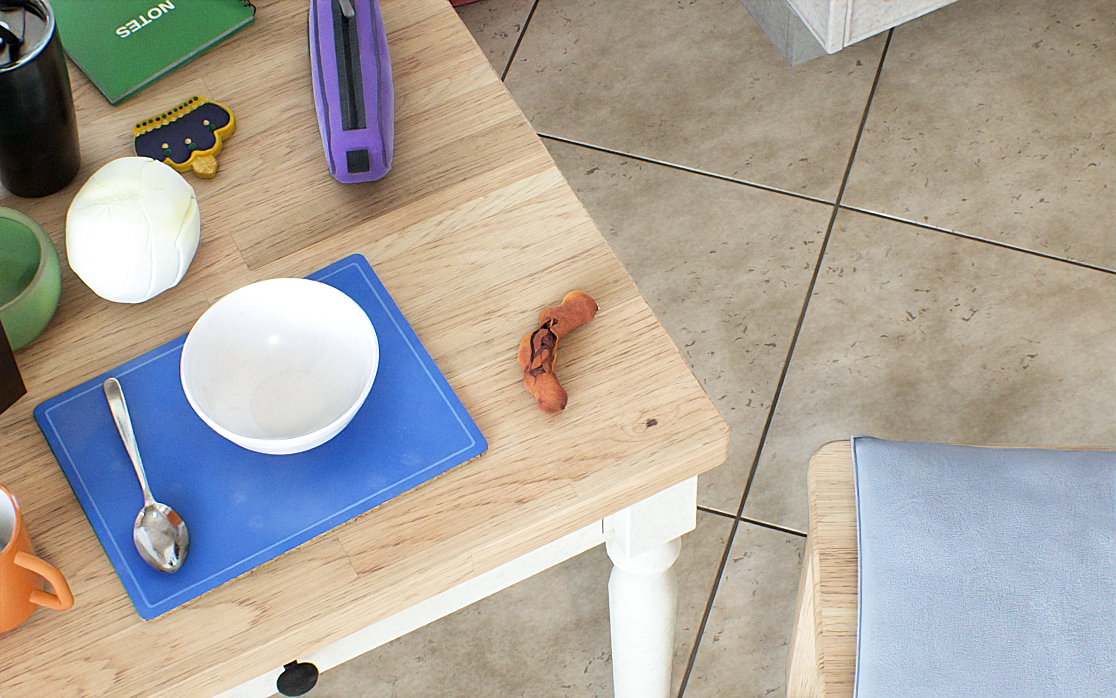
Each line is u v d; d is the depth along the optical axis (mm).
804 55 2969
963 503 1978
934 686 1881
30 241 1858
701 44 3005
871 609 1949
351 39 1927
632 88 2966
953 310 2757
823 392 2697
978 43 2995
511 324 1829
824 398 2692
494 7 3052
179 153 1926
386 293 1842
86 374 1814
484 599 2556
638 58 2994
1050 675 1876
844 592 2032
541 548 1843
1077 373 2701
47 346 1830
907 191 2860
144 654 1673
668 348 1812
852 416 2677
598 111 2946
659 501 1833
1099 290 2768
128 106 1969
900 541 1967
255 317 1783
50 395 1803
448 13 2018
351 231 1886
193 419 1780
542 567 1871
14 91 1791
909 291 2775
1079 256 2797
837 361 2721
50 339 1834
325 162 1927
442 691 2494
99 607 1696
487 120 1948
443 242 1877
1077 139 2901
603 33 3020
